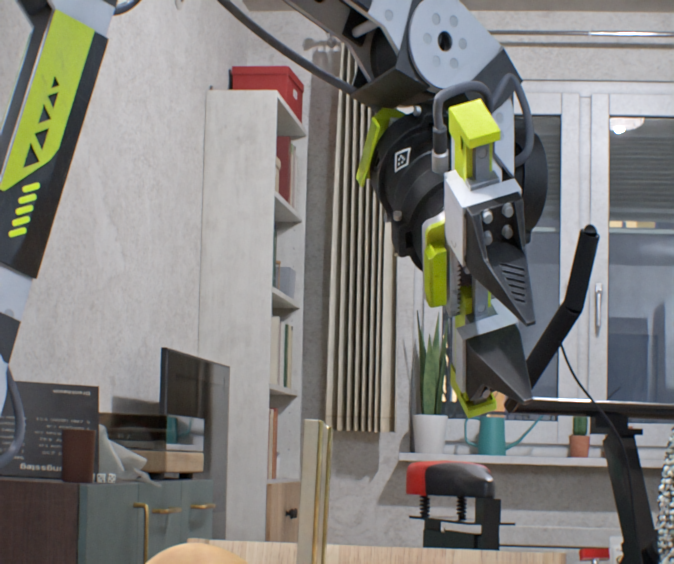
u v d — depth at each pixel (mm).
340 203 6602
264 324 5945
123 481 3552
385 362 6477
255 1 6722
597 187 6610
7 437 3430
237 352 5951
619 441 2614
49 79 949
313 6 1094
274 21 6861
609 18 6659
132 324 5040
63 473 3227
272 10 6853
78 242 4450
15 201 937
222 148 6023
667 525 840
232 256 5983
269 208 5978
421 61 1060
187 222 5782
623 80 6637
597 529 6422
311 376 6714
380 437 6652
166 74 5433
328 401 6521
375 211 6550
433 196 1032
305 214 6745
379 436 6653
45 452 3410
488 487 3223
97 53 965
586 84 6670
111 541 3314
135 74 5030
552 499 6532
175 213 5596
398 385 6659
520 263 958
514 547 6466
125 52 4907
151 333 5282
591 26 6667
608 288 6592
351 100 6635
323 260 6747
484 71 1075
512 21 6716
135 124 5041
